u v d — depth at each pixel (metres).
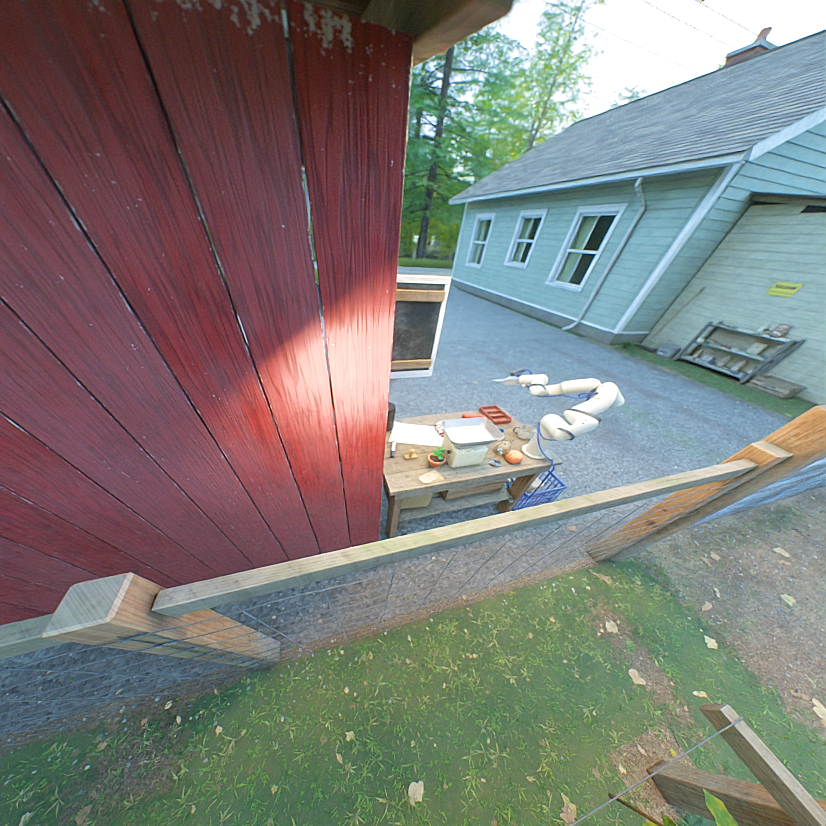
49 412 0.522
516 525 0.732
